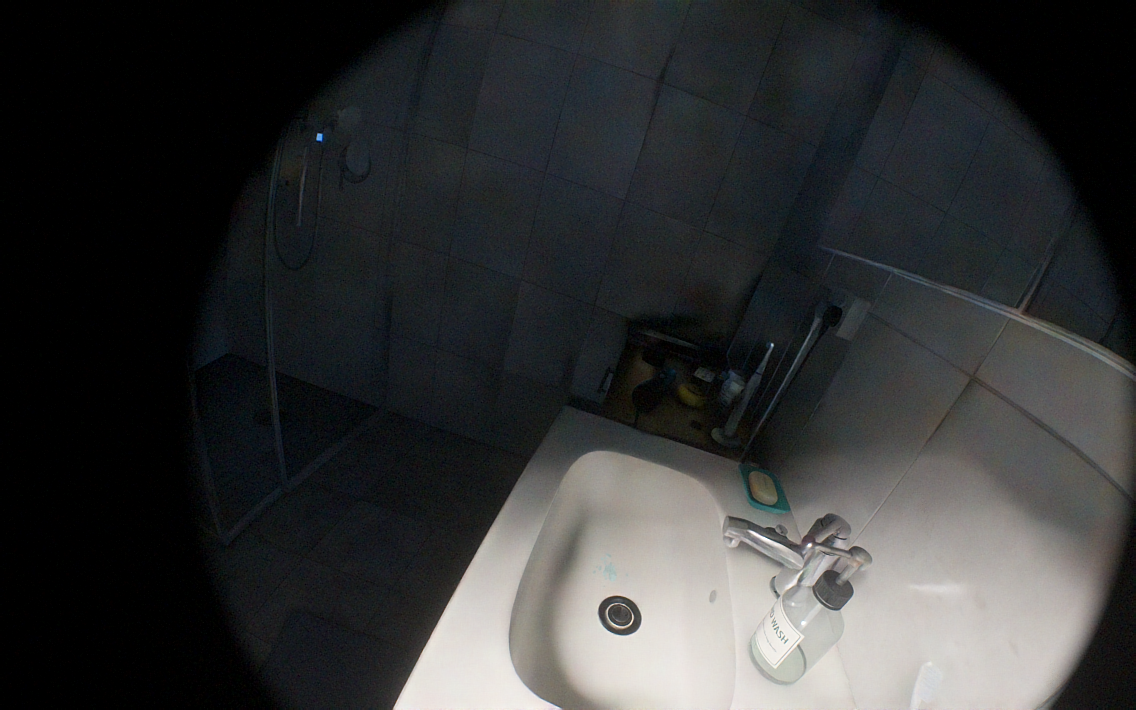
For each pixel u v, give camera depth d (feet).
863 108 3.333
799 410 2.846
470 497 5.376
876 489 1.808
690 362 4.729
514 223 4.918
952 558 1.296
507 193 4.759
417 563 4.291
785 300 3.896
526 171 4.642
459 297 5.364
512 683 1.135
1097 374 0.969
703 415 3.598
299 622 3.236
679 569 2.302
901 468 1.693
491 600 1.335
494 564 1.457
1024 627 0.970
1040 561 0.995
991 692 0.983
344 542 4.139
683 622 1.999
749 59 4.018
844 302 2.416
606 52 4.039
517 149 4.528
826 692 1.450
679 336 5.500
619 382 3.579
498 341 5.630
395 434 5.846
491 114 4.351
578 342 5.590
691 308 5.316
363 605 3.677
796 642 1.308
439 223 4.930
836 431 2.294
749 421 3.789
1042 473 1.074
